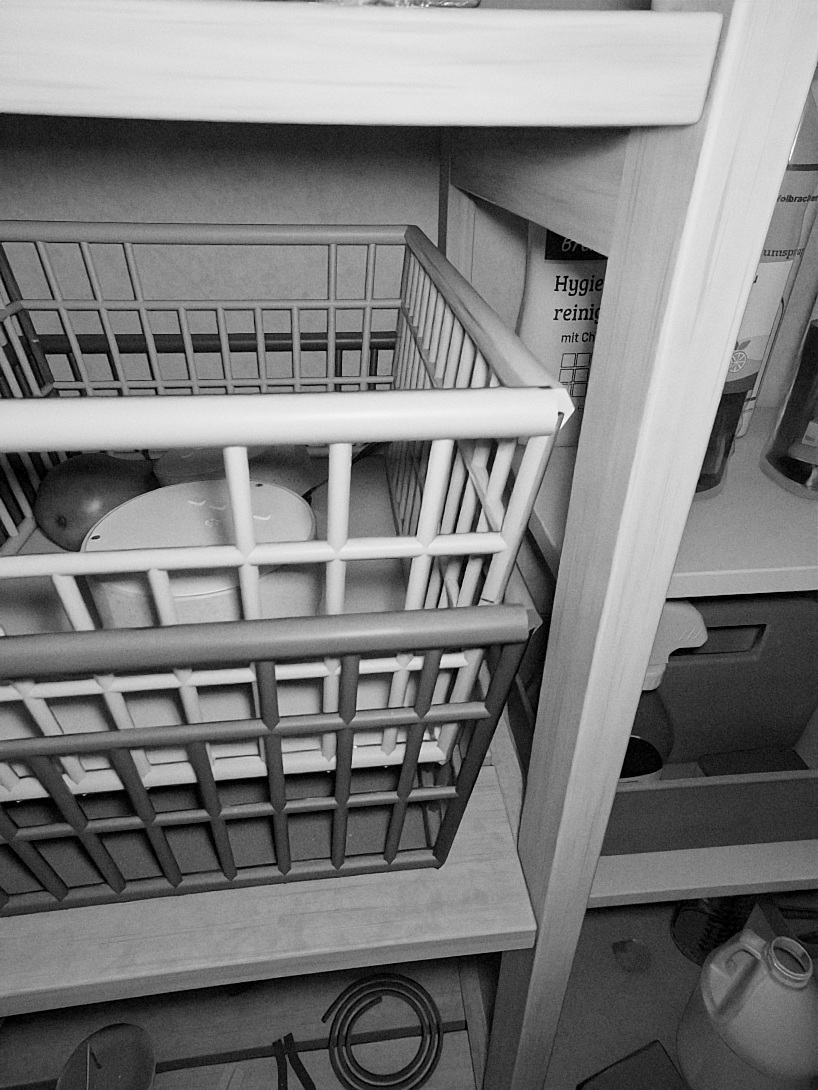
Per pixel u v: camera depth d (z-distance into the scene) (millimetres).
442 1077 522
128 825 271
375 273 516
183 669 230
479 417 174
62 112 128
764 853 575
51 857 328
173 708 308
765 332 386
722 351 164
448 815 296
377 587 391
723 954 709
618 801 512
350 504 478
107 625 275
